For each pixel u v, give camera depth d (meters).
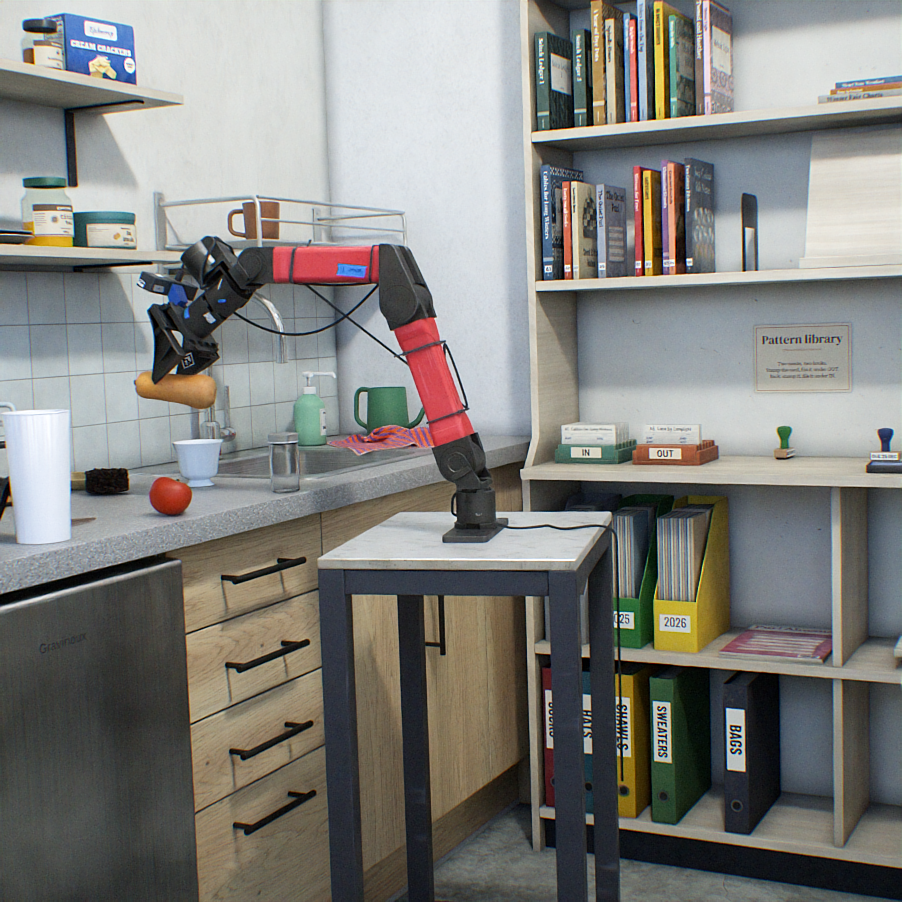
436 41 3.398
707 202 3.020
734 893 2.867
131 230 2.610
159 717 2.041
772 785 3.079
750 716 2.907
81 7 2.750
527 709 3.325
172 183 3.007
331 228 3.581
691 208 2.918
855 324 3.003
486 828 3.278
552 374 3.161
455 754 2.988
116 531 1.996
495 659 3.163
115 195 2.845
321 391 3.528
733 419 3.143
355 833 2.065
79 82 2.442
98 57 2.587
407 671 2.476
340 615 2.031
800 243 3.039
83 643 1.895
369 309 3.553
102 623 1.929
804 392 3.065
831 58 2.973
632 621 3.007
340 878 2.070
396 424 3.360
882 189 2.807
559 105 3.079
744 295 3.105
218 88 3.149
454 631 2.978
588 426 3.079
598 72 2.969
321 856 2.515
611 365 3.261
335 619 2.033
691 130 2.934
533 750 3.110
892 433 2.895
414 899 2.514
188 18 3.050
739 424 3.138
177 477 2.695
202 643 2.196
